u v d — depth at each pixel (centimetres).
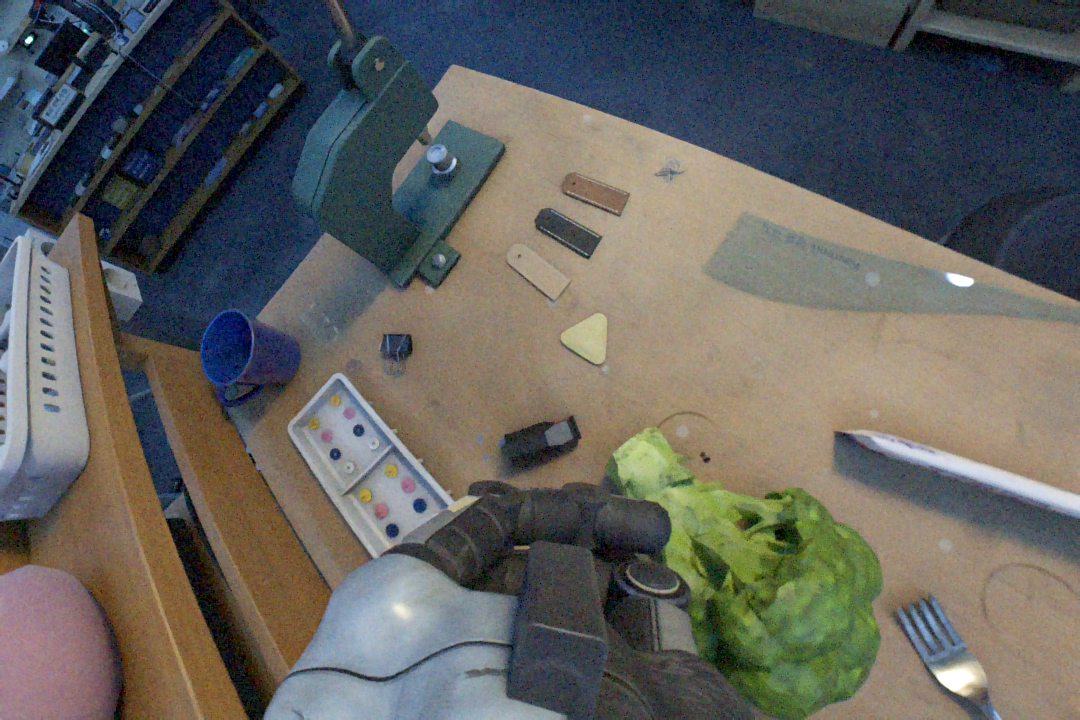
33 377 17.4
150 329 49.4
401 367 38.2
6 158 313.8
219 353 44.3
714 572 11.0
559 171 39.4
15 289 21.6
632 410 23.7
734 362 20.5
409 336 38.8
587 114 40.5
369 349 41.5
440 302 39.9
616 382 25.7
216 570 28.6
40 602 8.5
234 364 44.8
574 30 136.1
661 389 23.2
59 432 15.7
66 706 5.7
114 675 7.5
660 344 25.1
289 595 21.8
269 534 27.5
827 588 5.9
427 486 29.2
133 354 40.8
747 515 12.1
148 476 15.6
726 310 22.9
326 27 245.5
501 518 10.2
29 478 13.9
